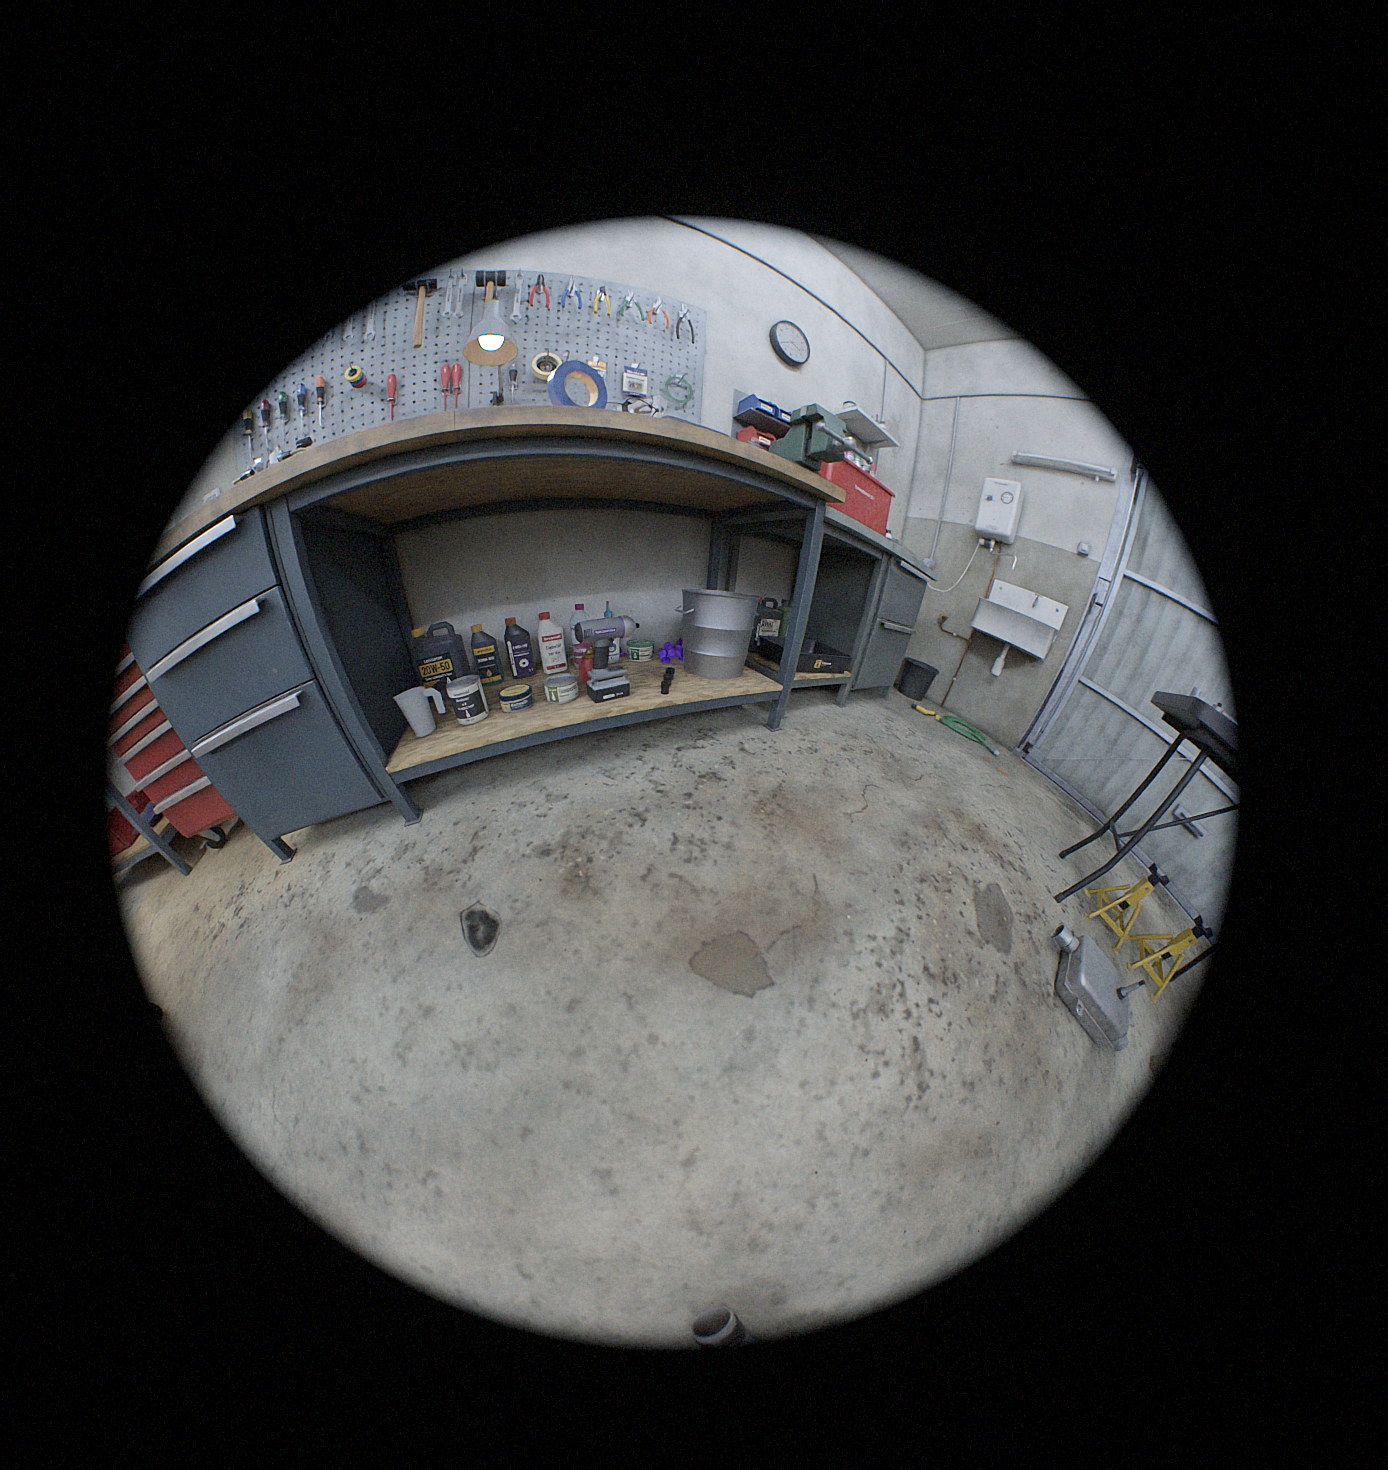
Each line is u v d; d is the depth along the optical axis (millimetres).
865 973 430
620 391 531
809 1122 246
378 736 576
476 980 397
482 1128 212
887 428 828
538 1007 382
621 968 453
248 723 251
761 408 618
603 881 591
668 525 994
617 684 803
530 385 415
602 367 436
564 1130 237
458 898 517
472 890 538
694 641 937
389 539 531
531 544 837
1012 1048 232
